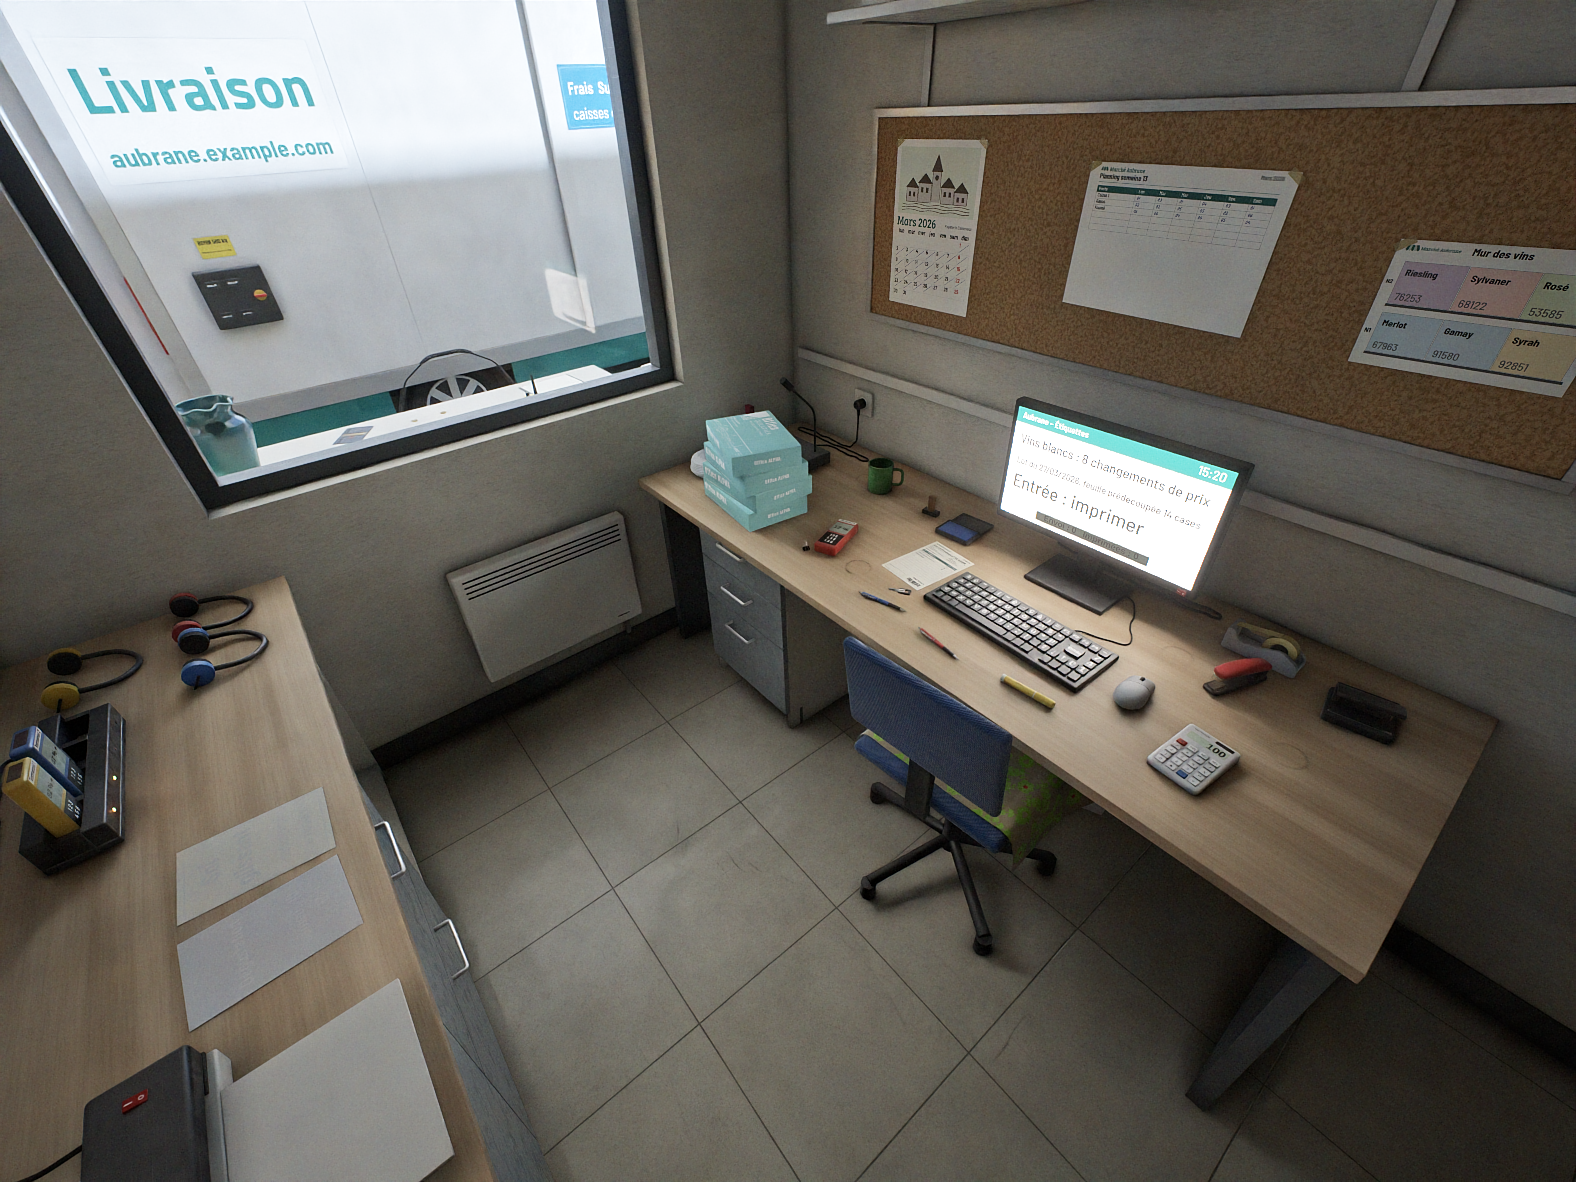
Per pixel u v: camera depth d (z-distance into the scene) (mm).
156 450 1543
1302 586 1513
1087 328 1650
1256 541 1552
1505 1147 1369
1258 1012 1226
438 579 2101
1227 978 1647
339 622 1970
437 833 2066
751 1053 1556
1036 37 1493
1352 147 1165
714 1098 1488
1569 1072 1467
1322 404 1342
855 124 1954
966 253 1824
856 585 1777
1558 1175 1332
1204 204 1362
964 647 1562
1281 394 1390
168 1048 870
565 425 2137
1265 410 1420
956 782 1380
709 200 2104
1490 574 1241
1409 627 1387
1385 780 1224
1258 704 1385
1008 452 1736
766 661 2247
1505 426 1154
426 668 2211
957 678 1480
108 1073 850
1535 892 1398
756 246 2280
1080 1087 1479
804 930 1782
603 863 1963
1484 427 1175
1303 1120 1417
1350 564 1424
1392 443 1278
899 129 1836
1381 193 1160
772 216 2267
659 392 2296
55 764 1106
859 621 1654
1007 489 1785
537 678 2507
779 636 2100
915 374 2152
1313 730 1324
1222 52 1258
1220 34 1250
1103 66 1416
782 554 1912
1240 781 1234
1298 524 1471
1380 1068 1486
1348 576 1436
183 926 1003
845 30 1858
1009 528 1979
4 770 1264
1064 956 1703
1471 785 1412
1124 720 1363
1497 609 1267
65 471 1464
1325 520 1412
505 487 2104
